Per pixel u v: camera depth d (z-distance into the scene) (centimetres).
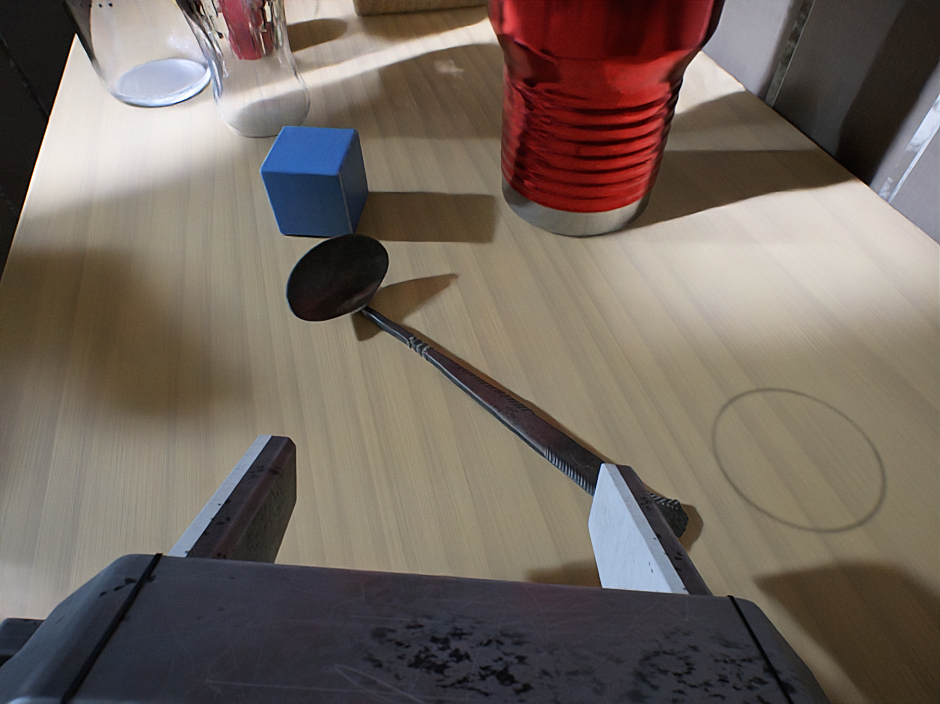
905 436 20.4
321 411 21.4
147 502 19.3
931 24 25.7
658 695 7.0
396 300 24.9
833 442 20.3
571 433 20.7
